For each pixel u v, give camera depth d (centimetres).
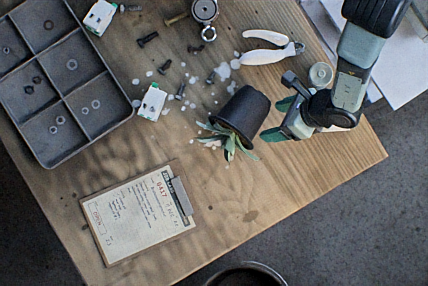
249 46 280.7
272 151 280.1
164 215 280.5
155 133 281.4
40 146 282.2
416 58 282.7
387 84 282.9
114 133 281.8
